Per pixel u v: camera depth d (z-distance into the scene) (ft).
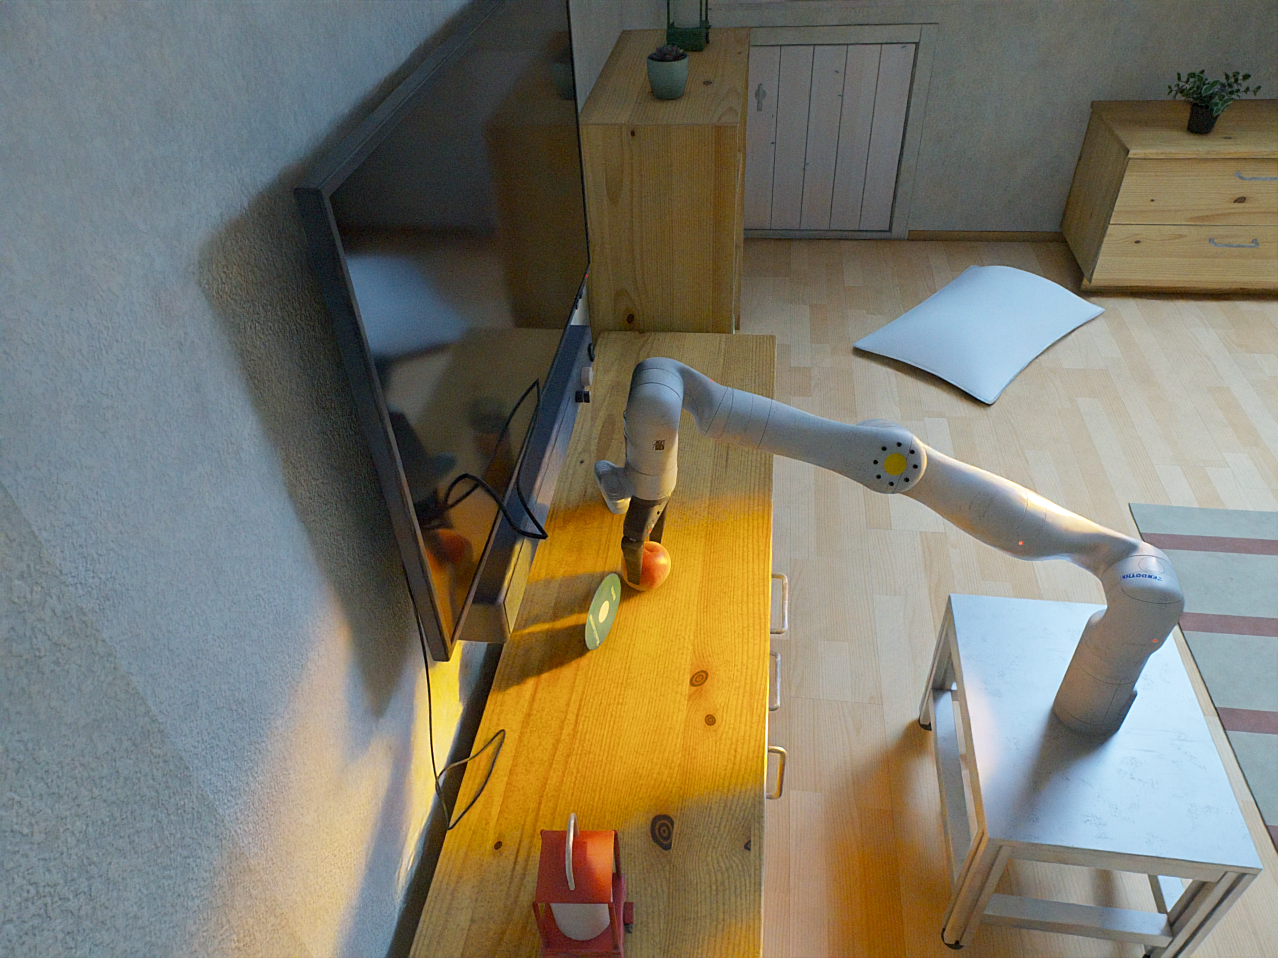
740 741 4.102
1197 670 6.316
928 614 6.832
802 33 10.154
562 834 3.226
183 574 2.153
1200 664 6.327
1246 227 9.416
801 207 11.543
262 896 2.594
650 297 6.864
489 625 3.886
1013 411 8.701
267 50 2.395
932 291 10.541
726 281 6.688
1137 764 4.464
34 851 1.738
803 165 11.148
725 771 3.990
